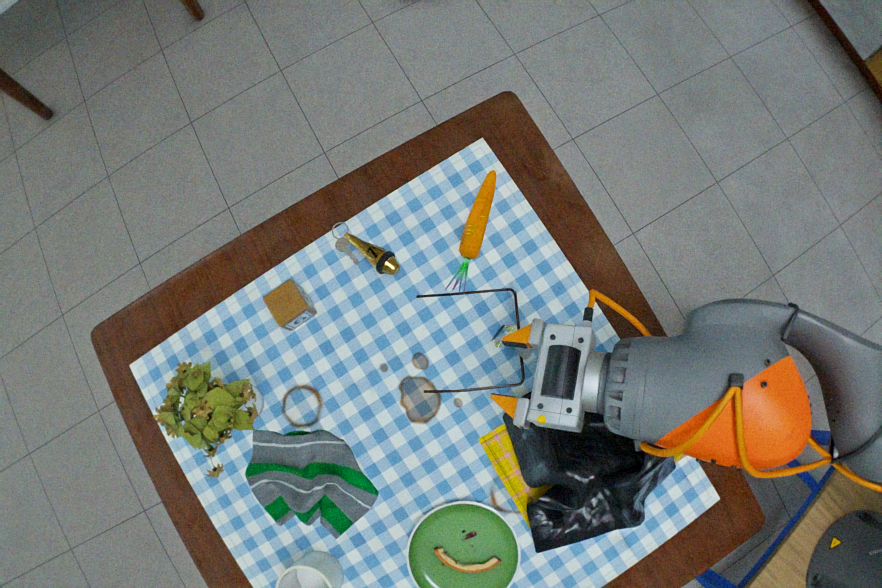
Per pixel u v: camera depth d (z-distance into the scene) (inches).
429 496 31.27
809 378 61.41
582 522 30.60
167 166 66.03
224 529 30.80
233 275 33.51
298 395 32.26
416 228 34.00
